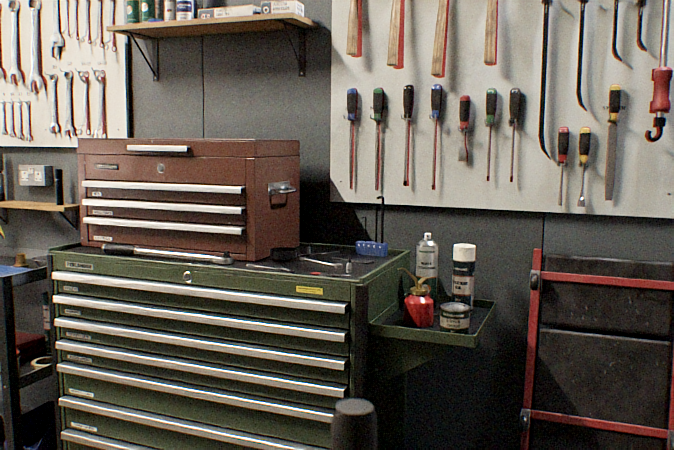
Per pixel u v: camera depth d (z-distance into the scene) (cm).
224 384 181.6
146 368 191.3
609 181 182.6
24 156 269.9
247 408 179.7
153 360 186.5
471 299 186.9
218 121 233.1
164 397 190.1
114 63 243.4
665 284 179.9
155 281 186.4
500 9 189.8
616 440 183.2
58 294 199.7
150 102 243.0
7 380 205.8
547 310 192.2
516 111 189.1
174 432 190.3
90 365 200.8
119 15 240.0
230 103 230.4
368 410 46.4
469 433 212.2
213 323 176.9
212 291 176.1
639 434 181.1
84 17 246.1
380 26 203.8
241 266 181.3
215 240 192.2
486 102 192.1
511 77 191.0
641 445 180.7
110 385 197.4
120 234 205.2
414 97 202.6
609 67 180.8
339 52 209.9
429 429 217.2
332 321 166.7
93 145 204.7
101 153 203.9
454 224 205.7
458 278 185.8
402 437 209.1
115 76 243.9
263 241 191.7
